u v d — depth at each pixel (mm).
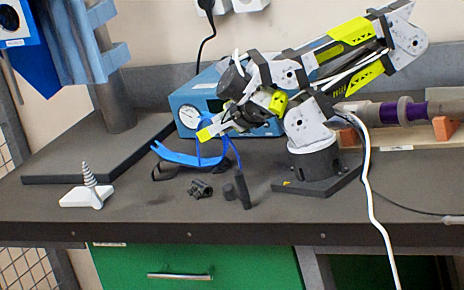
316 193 2261
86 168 2463
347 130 2409
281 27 2775
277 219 2226
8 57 2608
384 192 2210
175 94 2704
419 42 2266
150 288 2500
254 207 2303
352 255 2462
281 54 2262
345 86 2260
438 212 2077
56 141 2982
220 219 2294
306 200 2269
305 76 2232
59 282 3464
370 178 2284
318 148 2271
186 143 2723
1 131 3377
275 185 2332
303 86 2235
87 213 2497
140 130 2810
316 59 2232
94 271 3446
